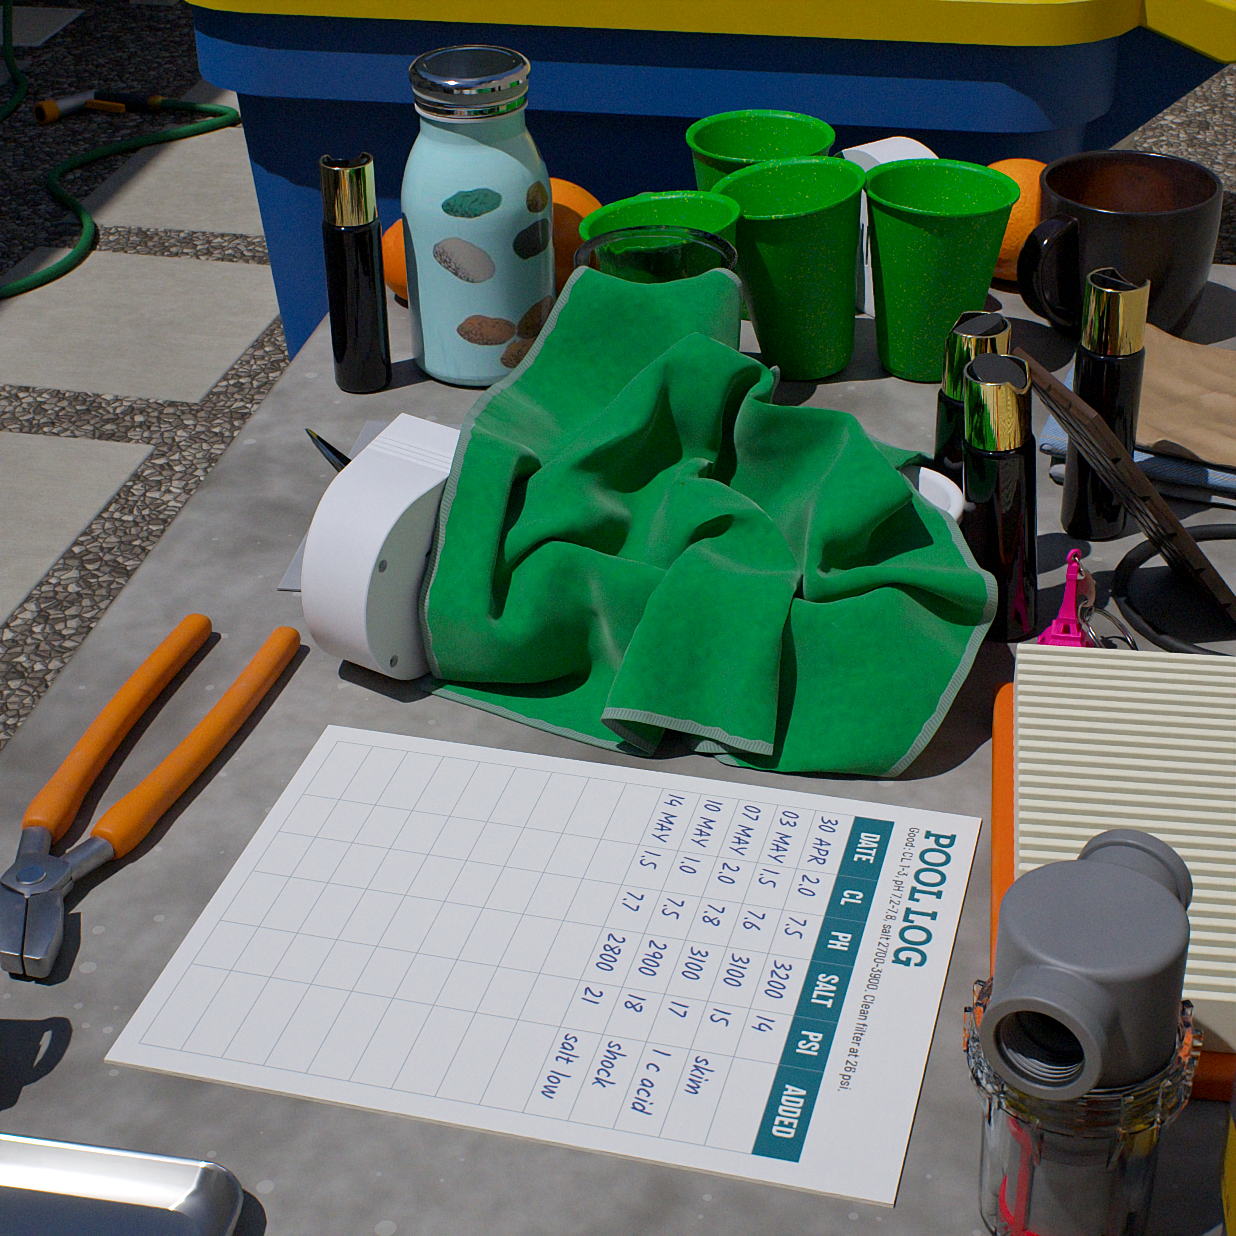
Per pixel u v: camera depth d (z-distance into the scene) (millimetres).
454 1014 824
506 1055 806
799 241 1208
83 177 4118
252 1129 779
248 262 3767
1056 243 1278
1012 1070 661
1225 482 1128
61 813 914
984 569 1016
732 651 948
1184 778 882
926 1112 780
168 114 4402
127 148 4214
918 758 959
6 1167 758
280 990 837
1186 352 1230
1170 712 923
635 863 898
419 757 963
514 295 1241
